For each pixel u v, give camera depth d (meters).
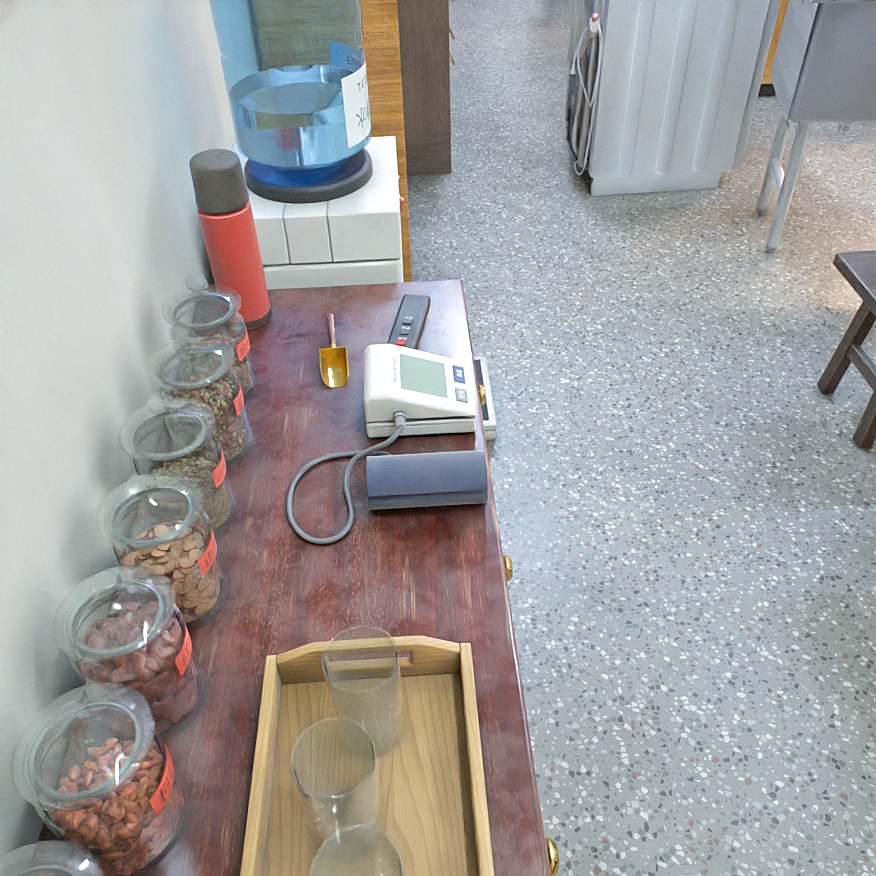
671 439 2.393
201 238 1.481
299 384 1.233
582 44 3.255
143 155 1.182
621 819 1.608
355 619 0.920
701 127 3.367
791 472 2.281
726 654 1.867
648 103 3.287
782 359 2.652
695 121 3.346
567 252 3.185
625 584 2.017
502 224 3.364
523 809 0.762
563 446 2.384
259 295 1.316
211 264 1.281
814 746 1.707
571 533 2.141
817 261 3.075
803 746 1.708
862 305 2.329
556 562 2.072
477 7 5.516
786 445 2.360
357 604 0.935
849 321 2.791
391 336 1.288
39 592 0.788
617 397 2.539
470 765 0.748
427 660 0.839
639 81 3.233
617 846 1.572
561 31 5.104
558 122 4.100
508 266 3.124
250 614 0.929
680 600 1.978
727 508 2.190
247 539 1.011
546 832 1.593
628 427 2.436
